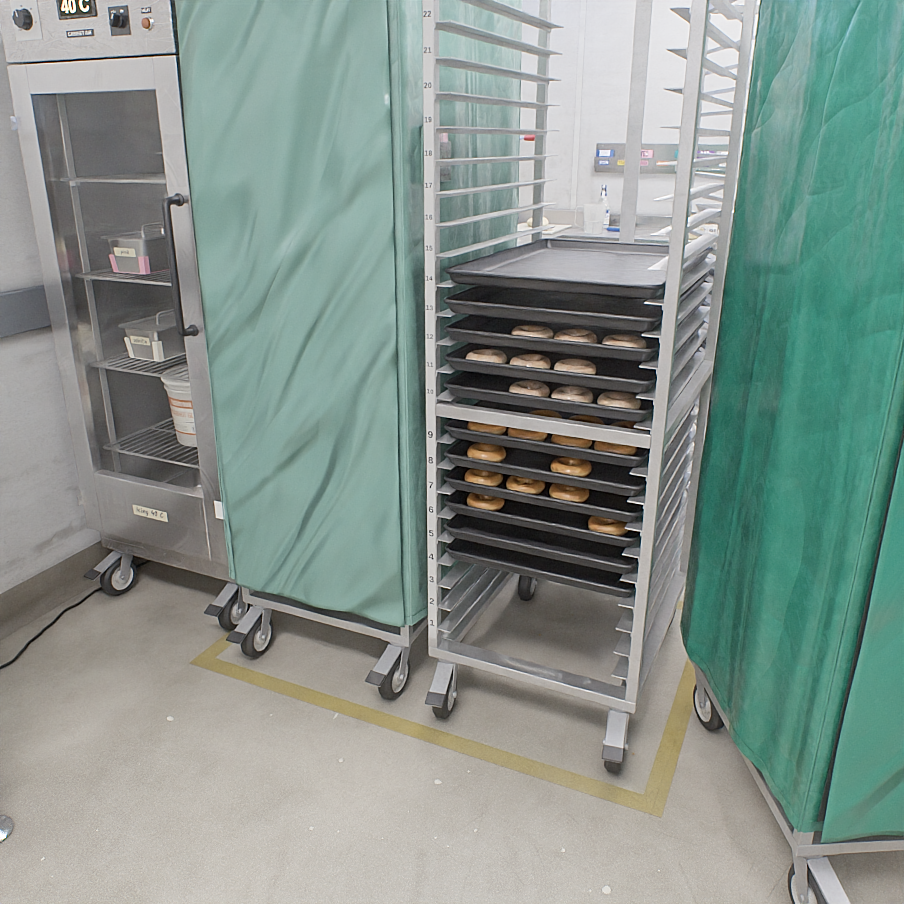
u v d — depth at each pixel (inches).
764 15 59.08
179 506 90.31
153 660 89.65
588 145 184.47
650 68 173.76
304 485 78.62
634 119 80.71
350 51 62.10
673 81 172.71
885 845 57.68
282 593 84.76
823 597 52.07
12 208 87.84
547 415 75.25
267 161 67.86
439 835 67.16
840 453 49.60
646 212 183.96
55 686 85.25
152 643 92.68
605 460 66.35
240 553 85.03
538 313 64.28
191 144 70.88
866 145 46.67
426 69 61.07
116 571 101.20
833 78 49.47
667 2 168.23
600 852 65.55
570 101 182.96
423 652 91.28
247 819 68.66
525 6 180.27
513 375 67.08
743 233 63.50
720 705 69.66
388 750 76.57
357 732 78.89
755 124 60.91
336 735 78.48
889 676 50.39
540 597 102.31
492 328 73.20
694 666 78.08
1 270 87.81
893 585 48.20
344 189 66.36
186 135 70.87
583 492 70.36
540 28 78.65
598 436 64.93
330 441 75.48
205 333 77.25
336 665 88.97
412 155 65.48
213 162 70.60
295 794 71.34
